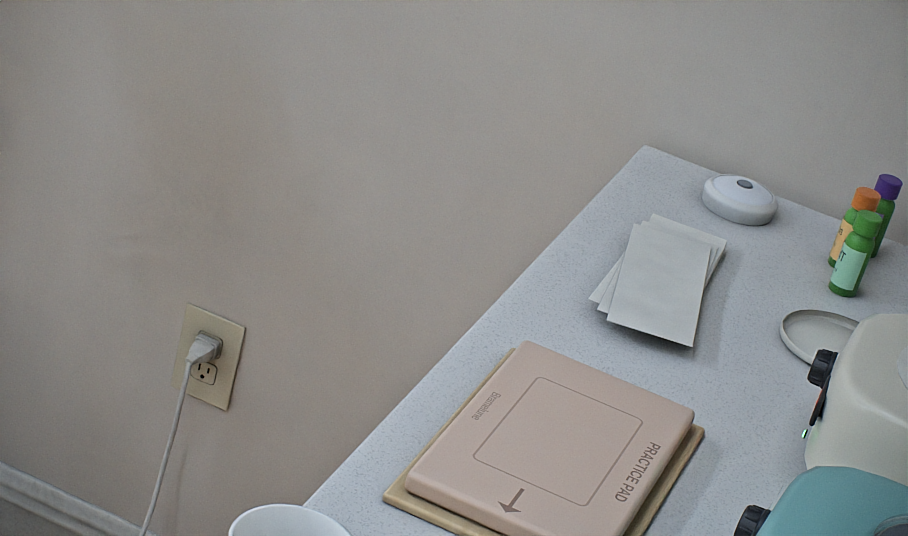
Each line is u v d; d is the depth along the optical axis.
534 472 1.390
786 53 1.954
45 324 2.452
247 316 2.327
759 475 1.508
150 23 2.230
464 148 2.133
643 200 1.902
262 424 2.377
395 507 1.358
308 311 2.291
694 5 1.973
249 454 2.402
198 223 2.305
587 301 1.691
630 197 1.901
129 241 2.354
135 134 2.294
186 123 2.261
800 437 1.573
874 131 1.949
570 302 1.682
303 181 2.228
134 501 2.502
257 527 1.174
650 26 1.999
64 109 2.320
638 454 1.444
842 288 1.815
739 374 1.641
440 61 2.106
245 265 2.301
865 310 1.805
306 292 2.282
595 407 1.488
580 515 1.356
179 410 2.329
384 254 2.222
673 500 1.449
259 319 2.322
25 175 2.378
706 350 1.664
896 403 1.450
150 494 2.487
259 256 2.289
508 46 2.068
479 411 1.444
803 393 1.638
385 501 1.358
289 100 2.196
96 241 2.373
